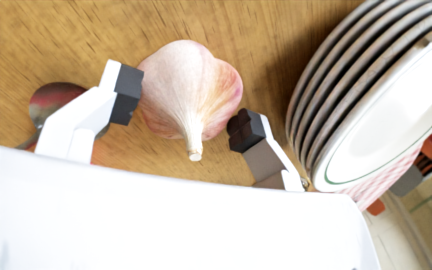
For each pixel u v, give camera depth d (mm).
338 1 94
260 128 99
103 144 133
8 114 91
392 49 67
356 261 78
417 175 887
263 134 98
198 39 97
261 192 65
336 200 93
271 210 63
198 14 87
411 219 2199
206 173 196
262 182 98
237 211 55
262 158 101
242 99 136
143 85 82
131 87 67
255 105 143
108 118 71
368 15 77
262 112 151
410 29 62
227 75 92
